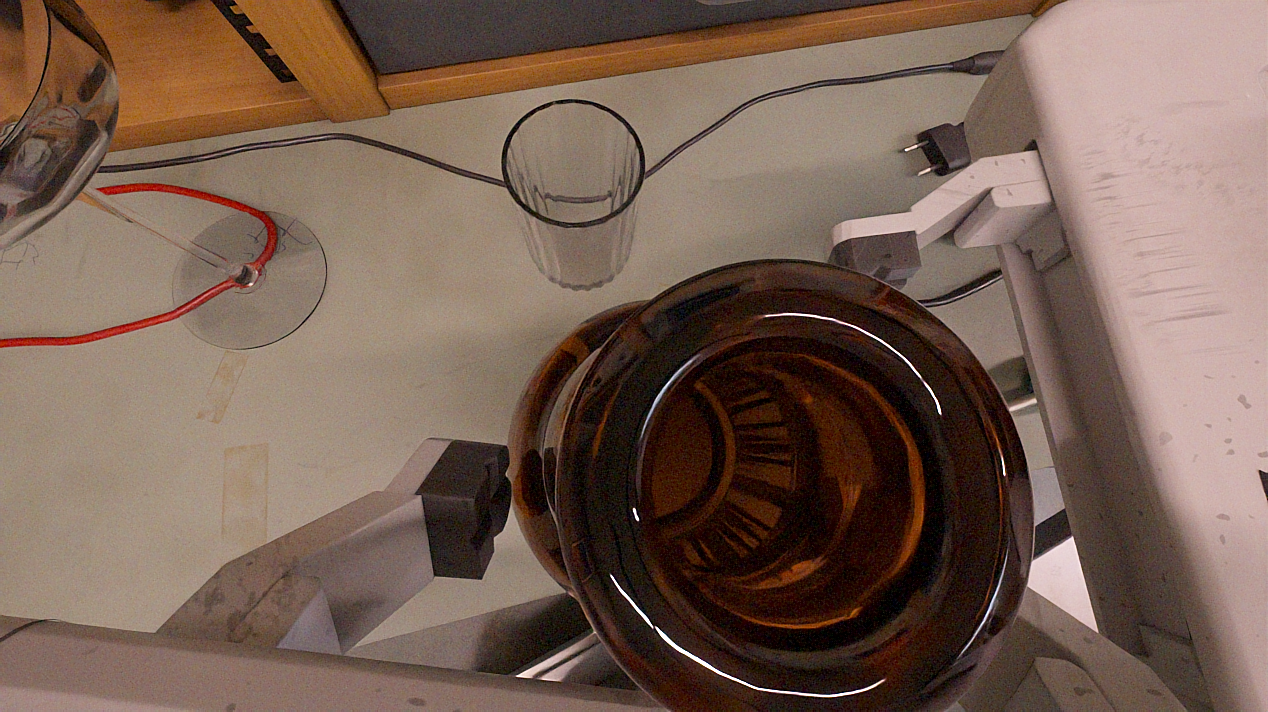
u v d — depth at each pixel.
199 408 0.289
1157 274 0.098
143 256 0.307
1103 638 0.060
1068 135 0.110
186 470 0.282
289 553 0.064
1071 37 0.114
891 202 0.346
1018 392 0.321
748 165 0.346
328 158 0.328
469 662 1.021
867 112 0.361
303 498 0.282
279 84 0.314
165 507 0.277
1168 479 0.091
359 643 0.268
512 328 0.311
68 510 0.274
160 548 0.272
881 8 0.356
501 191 0.330
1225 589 0.084
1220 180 0.101
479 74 0.325
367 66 0.308
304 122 0.331
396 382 0.299
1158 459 0.092
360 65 0.295
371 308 0.308
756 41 0.352
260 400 0.292
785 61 0.366
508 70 0.327
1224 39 0.108
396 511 0.074
